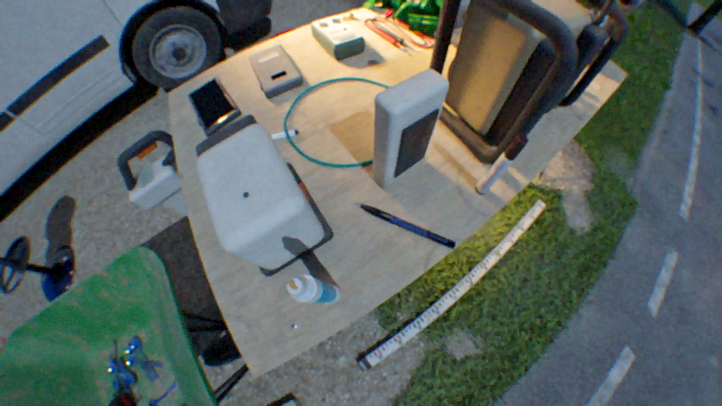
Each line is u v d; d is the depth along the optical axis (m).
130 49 1.208
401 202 0.319
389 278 0.277
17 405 0.250
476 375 0.829
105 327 0.519
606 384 0.714
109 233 1.084
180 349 0.426
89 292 0.441
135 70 1.874
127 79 1.193
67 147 1.433
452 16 0.240
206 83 0.421
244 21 1.486
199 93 0.408
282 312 0.258
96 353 0.525
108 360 0.514
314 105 0.396
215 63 1.598
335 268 0.282
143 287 0.531
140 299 0.552
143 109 1.560
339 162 0.345
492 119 0.307
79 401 0.400
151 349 0.568
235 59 0.473
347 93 0.407
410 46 0.462
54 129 0.986
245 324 0.249
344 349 0.896
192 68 1.518
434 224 0.305
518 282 1.001
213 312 0.940
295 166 0.343
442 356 0.876
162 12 1.064
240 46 1.855
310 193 0.324
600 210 1.148
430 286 1.011
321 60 0.454
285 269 0.280
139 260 0.487
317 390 0.815
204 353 0.590
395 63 0.447
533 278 1.004
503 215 1.151
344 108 0.391
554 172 1.265
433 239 0.288
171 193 0.637
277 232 0.192
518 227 1.093
